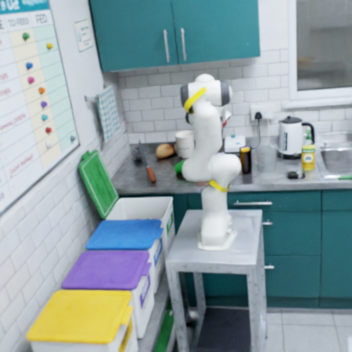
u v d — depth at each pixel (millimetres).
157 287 2003
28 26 1720
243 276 2557
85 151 2240
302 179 2256
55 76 1927
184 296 2548
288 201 2316
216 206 1910
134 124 2915
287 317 2609
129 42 2392
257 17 2227
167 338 2202
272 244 2437
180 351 2055
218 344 2141
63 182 1983
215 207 1912
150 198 2362
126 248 1885
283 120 2517
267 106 2661
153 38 2361
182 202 2432
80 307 1544
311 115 2686
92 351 1406
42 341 1418
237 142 2632
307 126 2716
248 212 2177
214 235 1891
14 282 1573
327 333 2454
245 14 2231
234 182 2323
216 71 2680
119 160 2755
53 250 1867
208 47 2329
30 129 1704
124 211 2420
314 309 2637
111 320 1461
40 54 1805
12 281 1561
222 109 2127
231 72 2667
